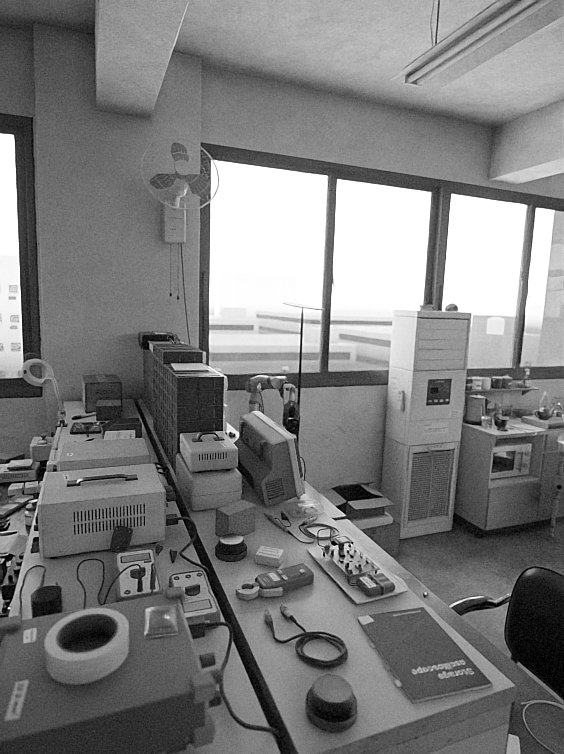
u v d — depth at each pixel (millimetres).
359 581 1037
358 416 3738
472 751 781
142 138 2788
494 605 1826
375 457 3855
